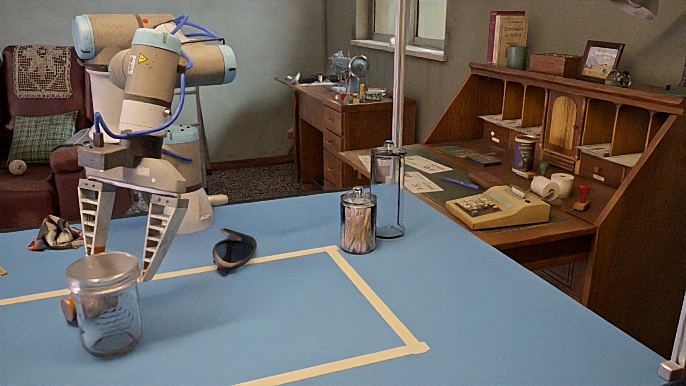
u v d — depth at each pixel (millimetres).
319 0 4451
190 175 1144
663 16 1712
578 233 1411
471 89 2244
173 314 857
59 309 871
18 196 2778
